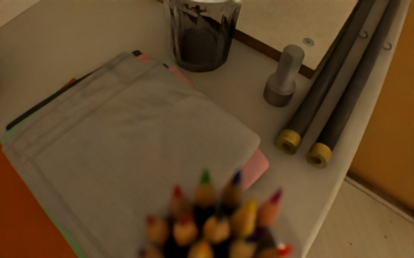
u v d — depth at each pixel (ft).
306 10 1.256
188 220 0.232
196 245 0.235
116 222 0.736
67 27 1.177
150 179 0.803
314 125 1.003
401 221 3.201
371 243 3.055
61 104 0.937
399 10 1.452
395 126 2.862
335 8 1.290
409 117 2.707
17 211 0.776
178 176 0.813
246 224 0.259
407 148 2.916
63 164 0.805
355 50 1.226
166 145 0.861
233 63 1.122
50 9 1.238
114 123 0.886
